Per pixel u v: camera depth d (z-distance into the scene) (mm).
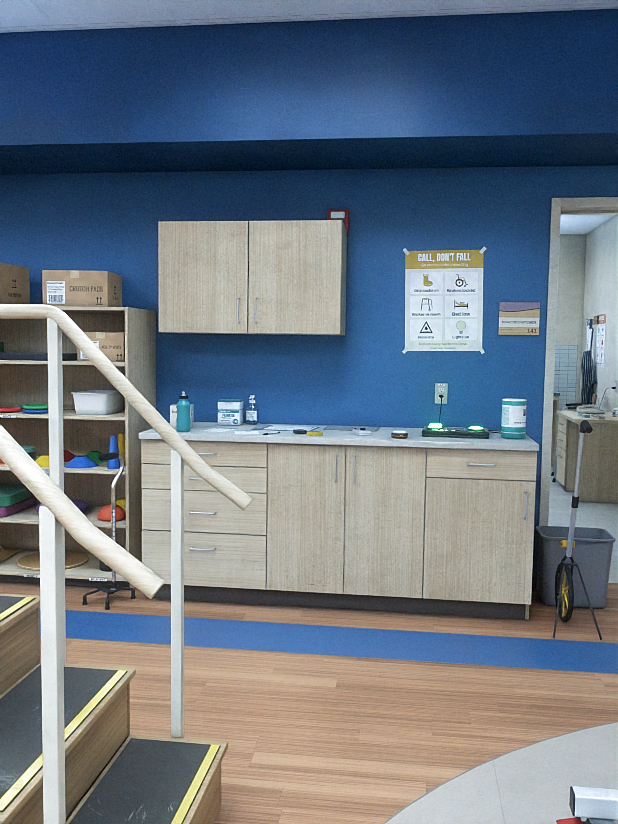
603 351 8223
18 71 3940
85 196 4626
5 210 4697
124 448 4440
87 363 4228
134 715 2883
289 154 4091
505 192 4316
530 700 3052
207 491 4049
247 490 4021
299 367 4542
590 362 8577
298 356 4538
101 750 2129
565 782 2478
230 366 4595
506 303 4355
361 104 3735
